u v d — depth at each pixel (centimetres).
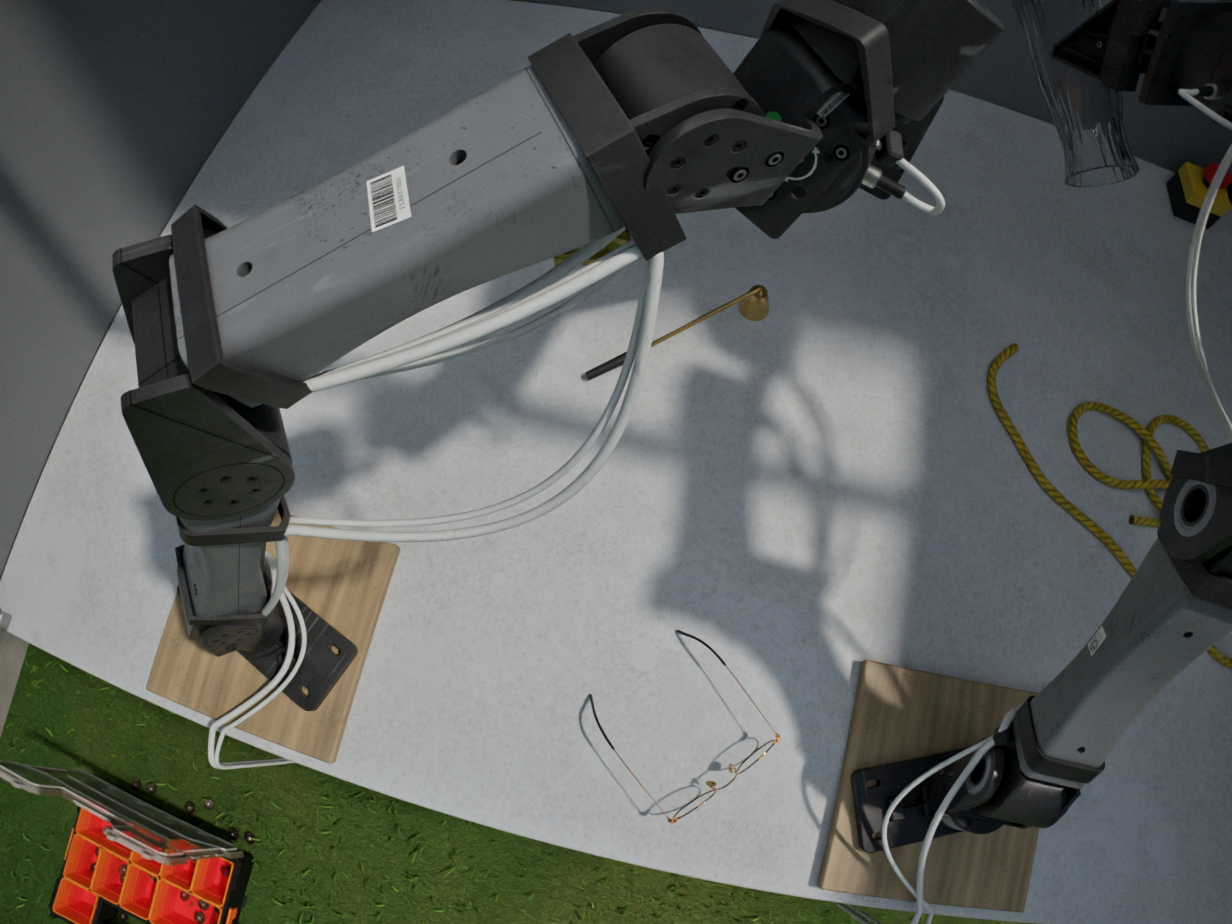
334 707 60.8
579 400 72.7
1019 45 79.6
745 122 23.1
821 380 73.7
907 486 69.7
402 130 86.1
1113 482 68.8
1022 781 44.0
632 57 23.5
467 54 91.4
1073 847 56.8
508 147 23.7
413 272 24.5
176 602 63.8
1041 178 85.1
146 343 26.1
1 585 65.1
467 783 60.0
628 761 60.8
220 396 26.1
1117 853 56.3
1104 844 56.7
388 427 71.7
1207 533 31.4
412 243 23.9
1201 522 32.2
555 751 61.1
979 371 74.3
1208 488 32.3
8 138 53.7
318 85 89.8
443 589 66.0
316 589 64.5
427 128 25.0
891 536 67.9
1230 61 35.5
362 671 63.3
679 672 63.5
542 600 65.8
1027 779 44.9
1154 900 54.5
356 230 24.4
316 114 87.7
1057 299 78.0
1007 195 83.6
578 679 63.3
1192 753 59.3
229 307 24.1
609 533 68.0
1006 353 74.0
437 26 93.9
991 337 75.9
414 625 64.8
